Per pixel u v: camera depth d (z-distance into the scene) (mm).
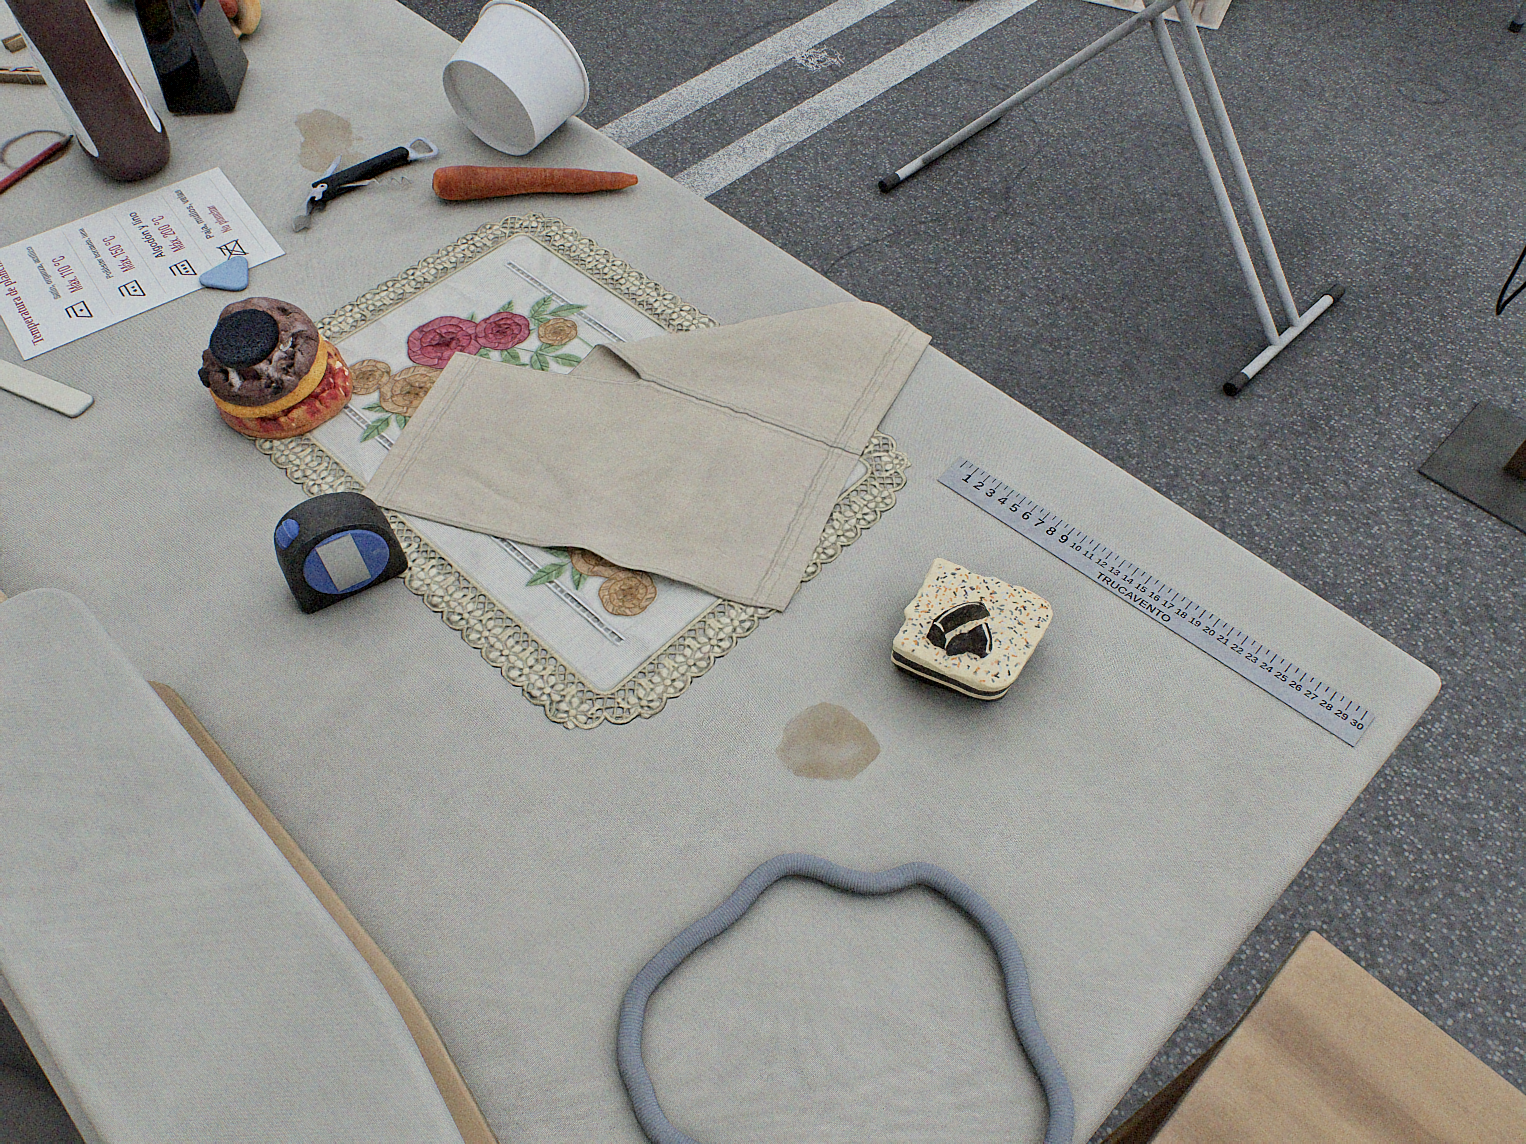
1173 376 2144
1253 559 776
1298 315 2239
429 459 827
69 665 593
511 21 976
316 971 502
